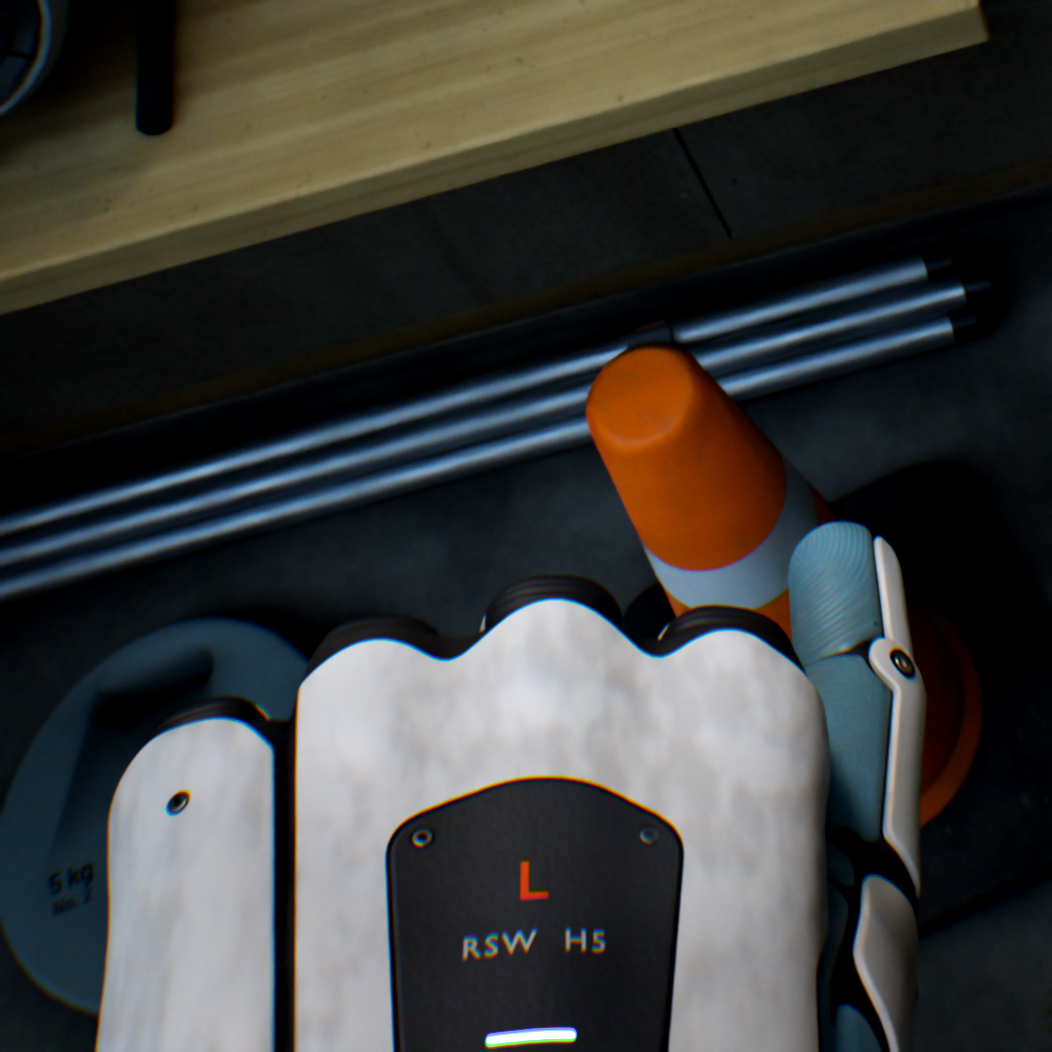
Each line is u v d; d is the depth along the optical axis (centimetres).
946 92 130.4
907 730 24.9
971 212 144.0
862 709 24.8
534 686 21.5
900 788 23.9
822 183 136.9
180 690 140.2
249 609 143.7
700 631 22.8
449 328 148.1
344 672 21.7
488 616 23.0
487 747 20.9
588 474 142.0
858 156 134.9
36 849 131.2
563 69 80.4
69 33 90.4
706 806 20.4
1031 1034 112.8
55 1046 129.1
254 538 147.1
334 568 143.6
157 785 20.7
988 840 117.3
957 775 119.6
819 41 77.4
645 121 79.6
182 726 21.3
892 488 132.0
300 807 20.2
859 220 143.3
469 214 134.9
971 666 123.3
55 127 87.1
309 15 86.6
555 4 82.7
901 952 21.1
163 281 136.8
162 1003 18.5
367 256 137.3
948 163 136.8
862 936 20.6
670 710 21.6
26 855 131.1
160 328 141.3
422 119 81.1
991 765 119.7
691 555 95.8
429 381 150.8
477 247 138.1
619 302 147.9
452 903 19.1
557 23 82.0
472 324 148.1
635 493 92.4
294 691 132.3
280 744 21.2
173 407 152.2
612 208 136.3
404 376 151.7
